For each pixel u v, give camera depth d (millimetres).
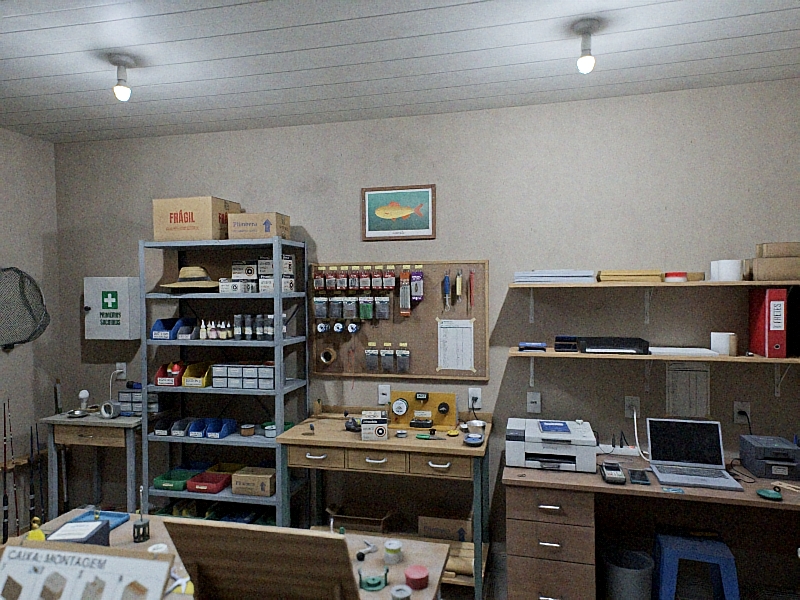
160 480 3310
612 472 2558
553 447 2687
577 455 2661
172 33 2219
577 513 2531
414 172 3277
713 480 2517
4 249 3531
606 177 3020
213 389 3188
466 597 2930
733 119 2868
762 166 2842
